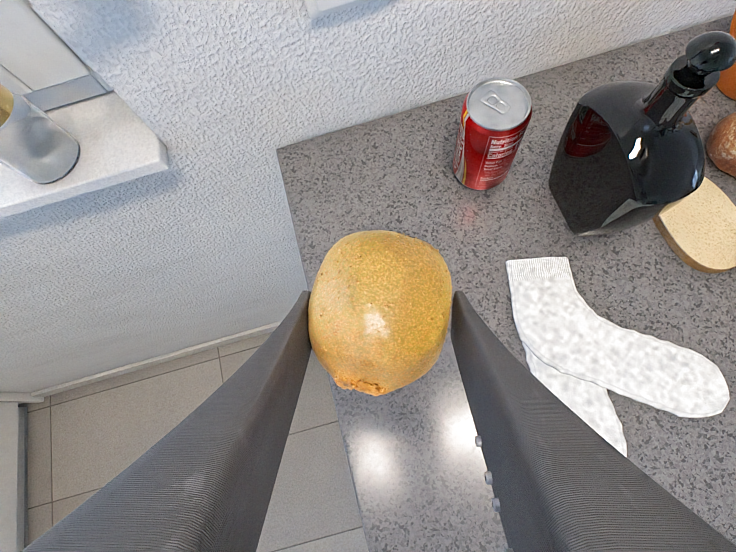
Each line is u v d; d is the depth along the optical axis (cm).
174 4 35.1
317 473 125.8
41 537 5.8
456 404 43.2
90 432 136.4
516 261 46.6
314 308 12.9
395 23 42.5
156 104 44.0
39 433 138.0
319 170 53.4
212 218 67.7
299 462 127.2
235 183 60.5
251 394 8.8
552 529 6.2
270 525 122.8
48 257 65.6
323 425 129.9
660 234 46.5
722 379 40.9
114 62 38.5
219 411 8.3
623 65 53.6
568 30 49.8
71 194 49.1
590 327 43.1
